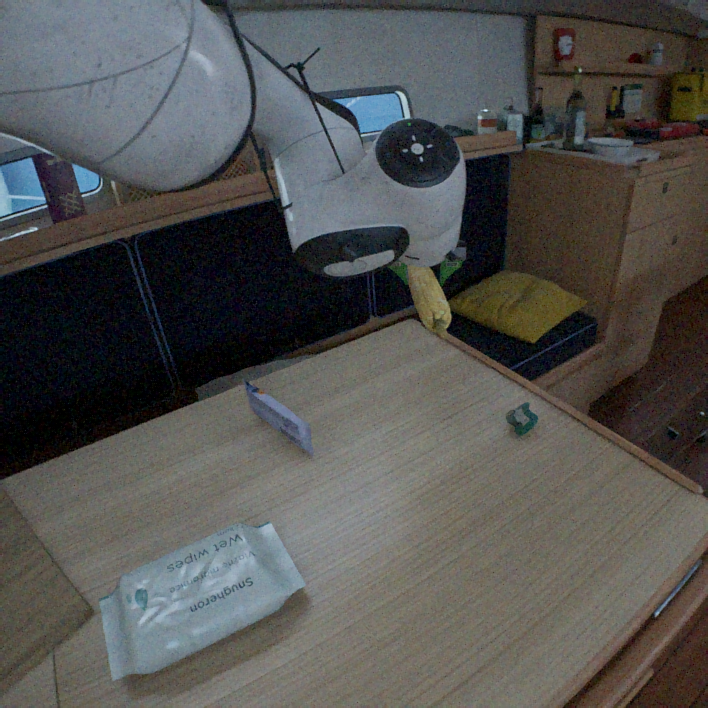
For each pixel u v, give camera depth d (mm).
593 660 348
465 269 1602
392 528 499
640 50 2062
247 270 1175
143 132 195
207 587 403
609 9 1662
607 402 1721
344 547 483
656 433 1222
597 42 1880
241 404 721
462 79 1692
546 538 462
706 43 2179
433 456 587
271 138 414
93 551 496
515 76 1820
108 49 158
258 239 1156
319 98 408
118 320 1054
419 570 450
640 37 2022
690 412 1098
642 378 1821
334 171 403
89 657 387
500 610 402
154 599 394
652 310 1585
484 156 1437
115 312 1043
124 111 181
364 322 1465
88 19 147
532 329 1282
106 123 181
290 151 417
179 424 691
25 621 407
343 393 721
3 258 841
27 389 993
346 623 409
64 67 152
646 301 1522
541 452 570
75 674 372
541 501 505
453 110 1698
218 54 204
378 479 563
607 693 345
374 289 1433
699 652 904
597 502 492
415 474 564
